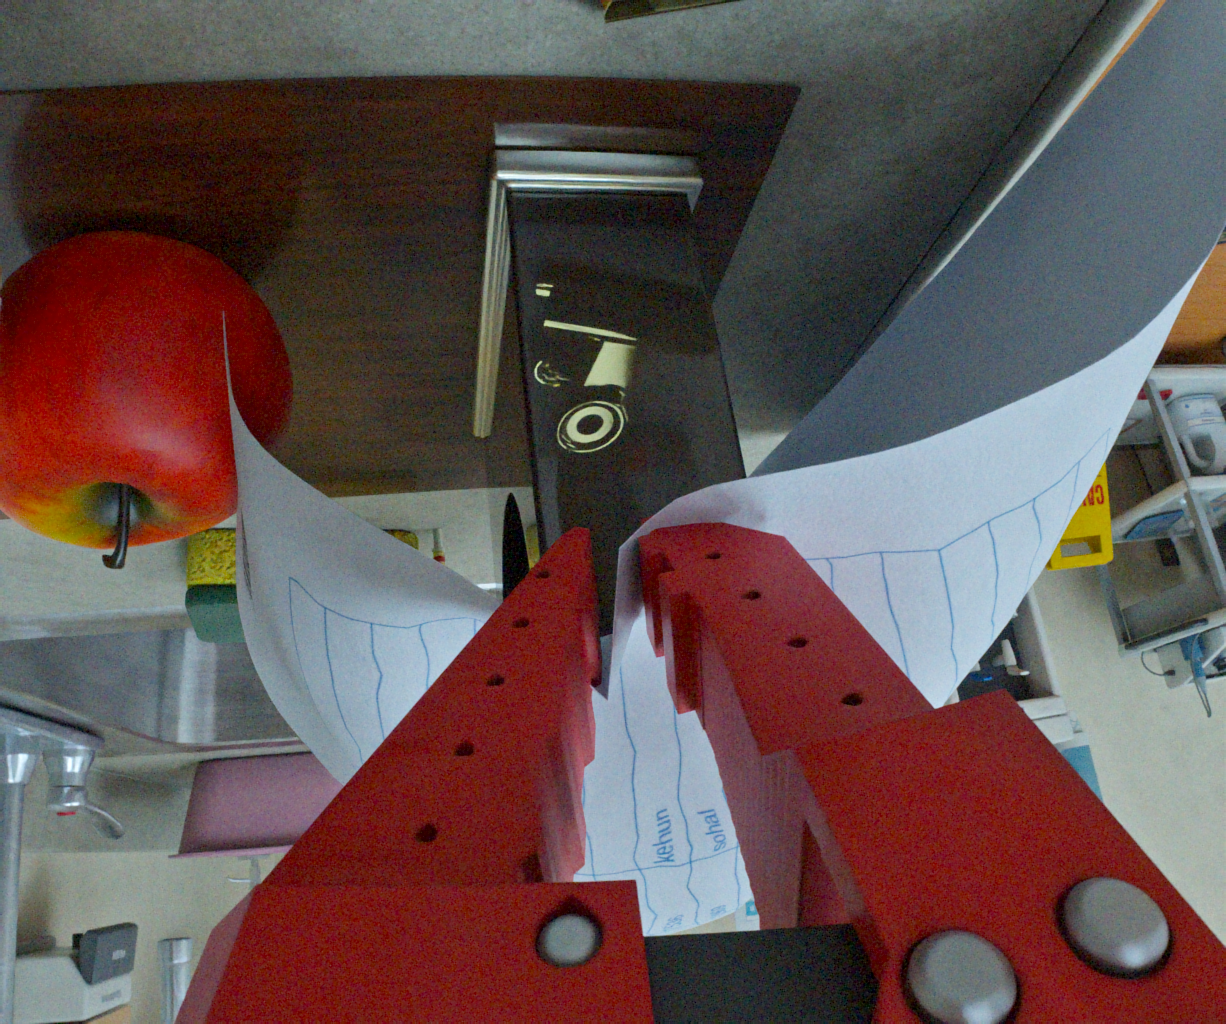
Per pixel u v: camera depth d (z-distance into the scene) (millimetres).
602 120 161
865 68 157
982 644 119
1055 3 145
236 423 119
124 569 358
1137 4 146
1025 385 151
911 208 199
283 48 136
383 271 196
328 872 64
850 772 55
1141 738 2321
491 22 138
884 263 220
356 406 253
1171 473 2499
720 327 241
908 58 155
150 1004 1091
